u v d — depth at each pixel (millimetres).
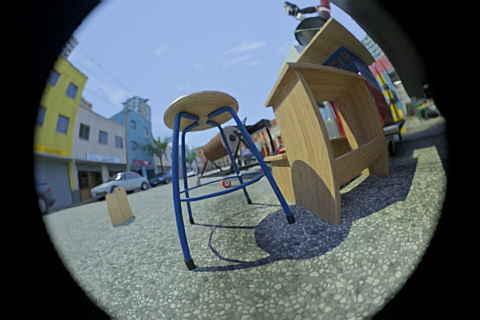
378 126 267
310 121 252
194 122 441
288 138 387
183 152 469
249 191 875
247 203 622
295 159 375
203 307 85
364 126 341
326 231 212
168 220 560
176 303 82
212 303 96
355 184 354
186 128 453
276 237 270
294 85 261
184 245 207
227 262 212
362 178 364
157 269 173
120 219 502
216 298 108
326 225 233
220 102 354
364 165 240
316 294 73
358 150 241
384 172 265
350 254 111
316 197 291
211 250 269
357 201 251
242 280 150
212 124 476
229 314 72
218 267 197
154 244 301
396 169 228
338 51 440
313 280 103
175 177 254
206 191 1354
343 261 107
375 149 250
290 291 99
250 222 400
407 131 491
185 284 139
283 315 56
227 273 175
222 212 569
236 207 601
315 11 437
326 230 215
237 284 141
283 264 169
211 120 474
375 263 54
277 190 326
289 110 329
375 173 315
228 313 74
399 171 201
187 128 450
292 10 457
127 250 226
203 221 495
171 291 111
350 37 292
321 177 258
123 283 77
